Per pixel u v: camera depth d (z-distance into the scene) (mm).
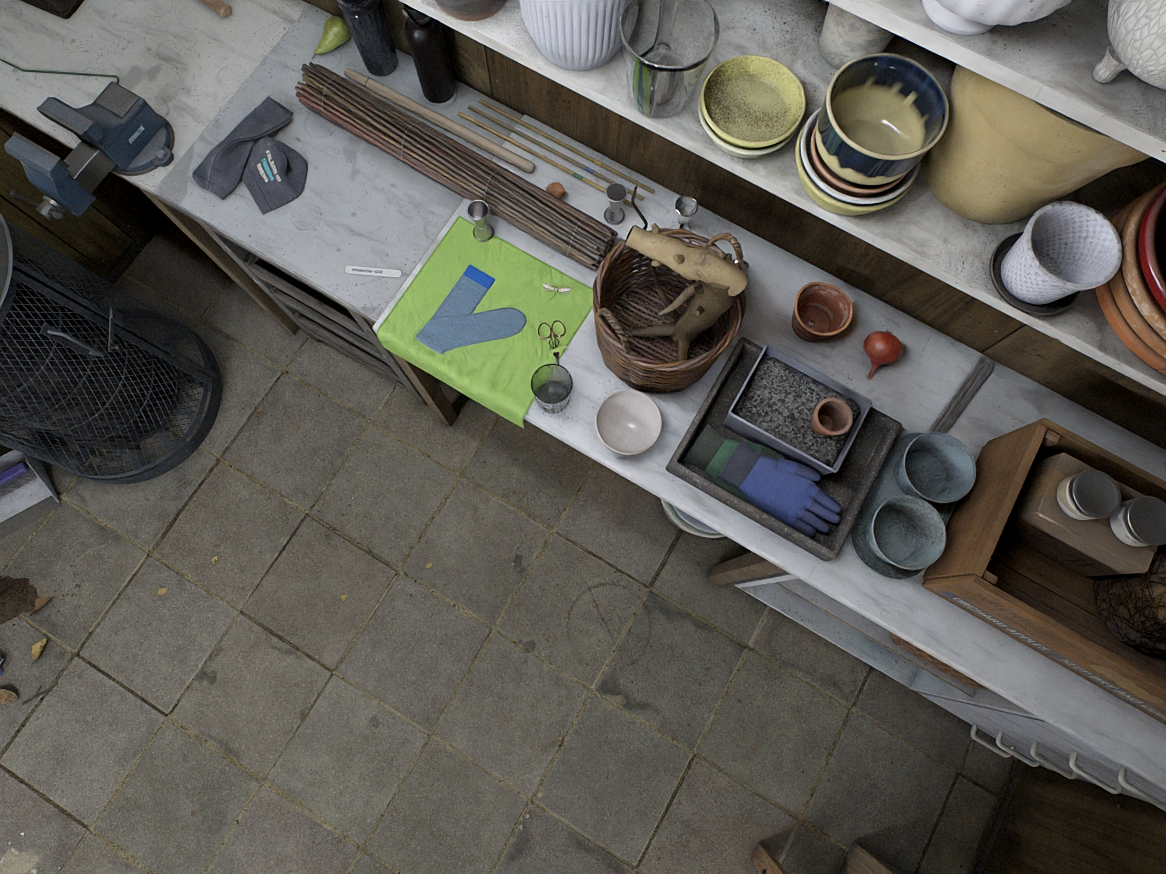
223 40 1700
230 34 1704
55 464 2209
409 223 1586
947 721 2239
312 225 1581
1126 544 1251
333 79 1566
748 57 919
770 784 2187
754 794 2181
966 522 1350
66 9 1699
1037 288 841
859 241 1422
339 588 2309
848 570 1409
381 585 2314
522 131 1640
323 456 2414
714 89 928
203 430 2395
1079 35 638
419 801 2161
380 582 2316
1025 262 830
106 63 1679
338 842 2131
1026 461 1274
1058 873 1833
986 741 2022
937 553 1336
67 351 1796
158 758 2179
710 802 2173
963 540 1321
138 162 1594
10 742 2184
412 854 2126
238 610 2288
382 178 1612
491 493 2392
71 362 1892
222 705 2218
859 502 1384
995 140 768
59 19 1707
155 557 2325
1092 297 894
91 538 2336
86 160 1521
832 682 2262
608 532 2368
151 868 2106
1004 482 1293
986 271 900
